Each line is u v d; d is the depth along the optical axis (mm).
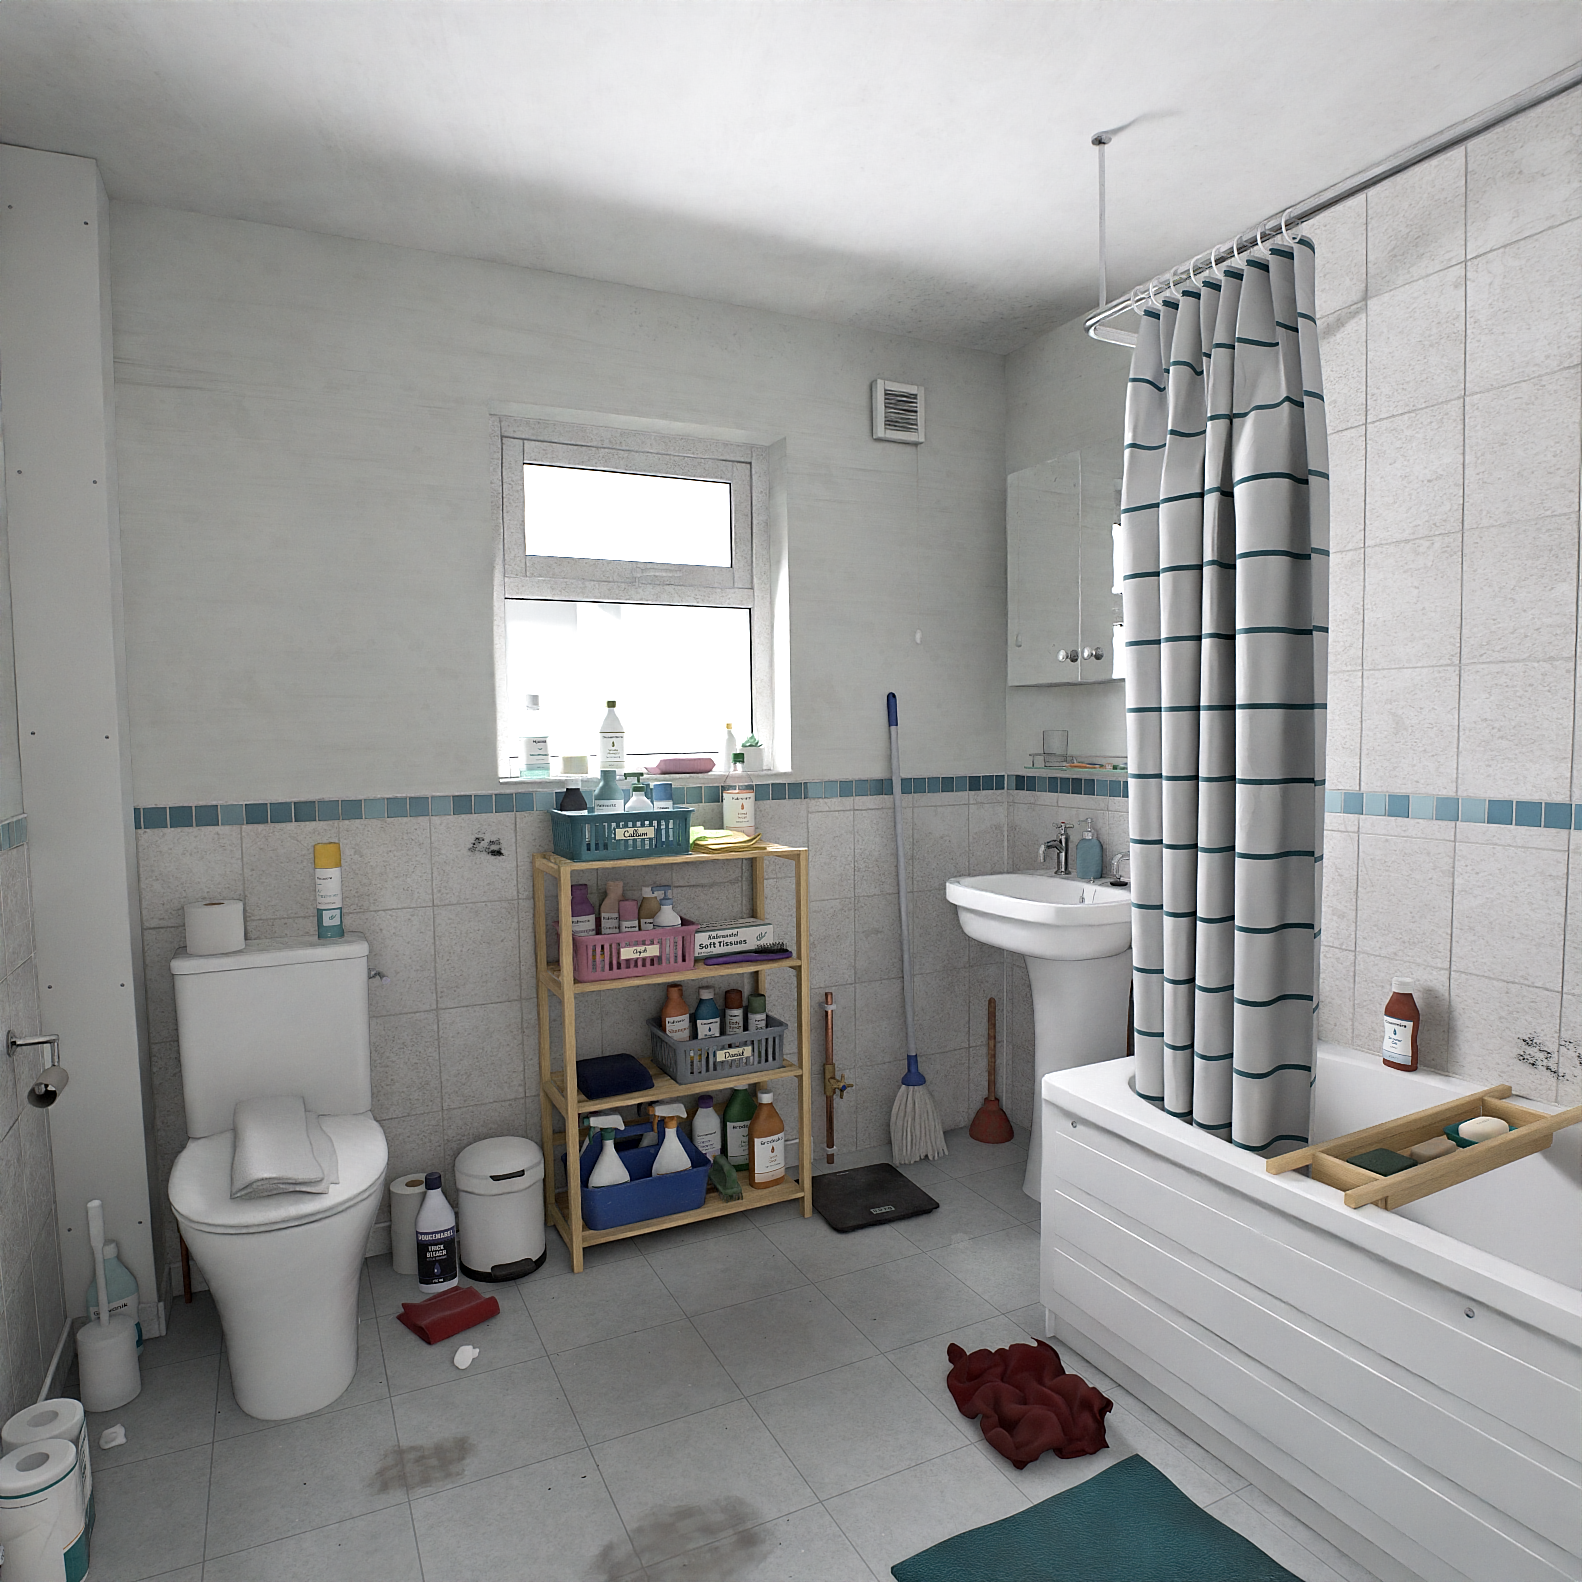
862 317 2822
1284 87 1787
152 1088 2223
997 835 3199
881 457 2948
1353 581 2130
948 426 3042
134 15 1551
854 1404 1879
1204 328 1720
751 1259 2415
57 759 1977
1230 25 1624
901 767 3037
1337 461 2148
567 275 2525
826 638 2902
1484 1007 1925
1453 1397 1319
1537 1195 1780
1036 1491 1649
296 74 1715
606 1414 1858
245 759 2275
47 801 1973
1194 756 1774
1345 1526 1495
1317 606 1581
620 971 2403
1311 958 1681
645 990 2717
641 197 2161
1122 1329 1866
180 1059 2098
